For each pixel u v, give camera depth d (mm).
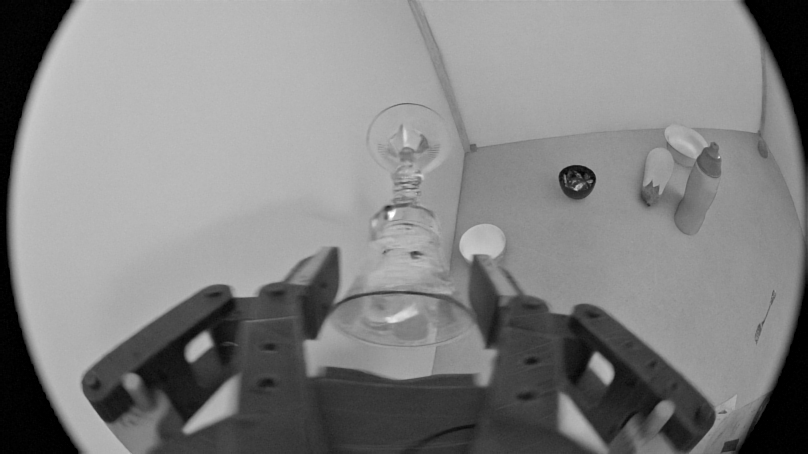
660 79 473
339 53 286
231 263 163
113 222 90
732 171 372
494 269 97
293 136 223
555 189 616
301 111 232
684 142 494
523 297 75
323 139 259
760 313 164
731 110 374
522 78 626
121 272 93
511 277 100
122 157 95
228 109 163
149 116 109
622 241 462
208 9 131
